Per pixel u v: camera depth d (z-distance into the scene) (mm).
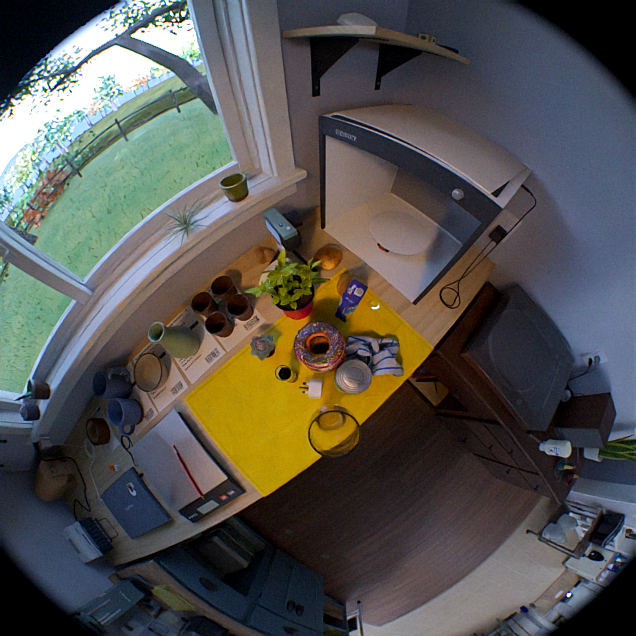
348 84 328
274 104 293
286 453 495
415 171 296
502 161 281
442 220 674
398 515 1093
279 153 426
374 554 980
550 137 194
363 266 652
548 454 497
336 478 1205
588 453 413
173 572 339
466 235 637
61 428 417
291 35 135
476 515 1022
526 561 645
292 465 484
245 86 245
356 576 900
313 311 608
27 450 242
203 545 736
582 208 251
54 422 375
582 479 656
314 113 380
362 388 448
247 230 605
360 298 451
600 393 377
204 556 761
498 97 213
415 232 641
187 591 281
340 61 248
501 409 580
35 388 257
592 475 648
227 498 435
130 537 333
